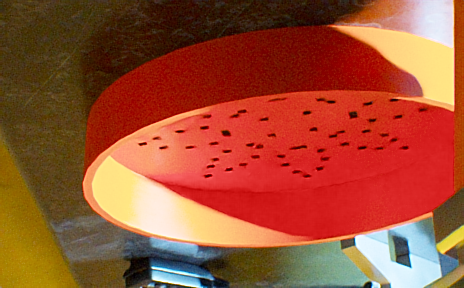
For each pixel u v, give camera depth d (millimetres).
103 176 437
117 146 384
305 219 487
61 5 345
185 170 463
